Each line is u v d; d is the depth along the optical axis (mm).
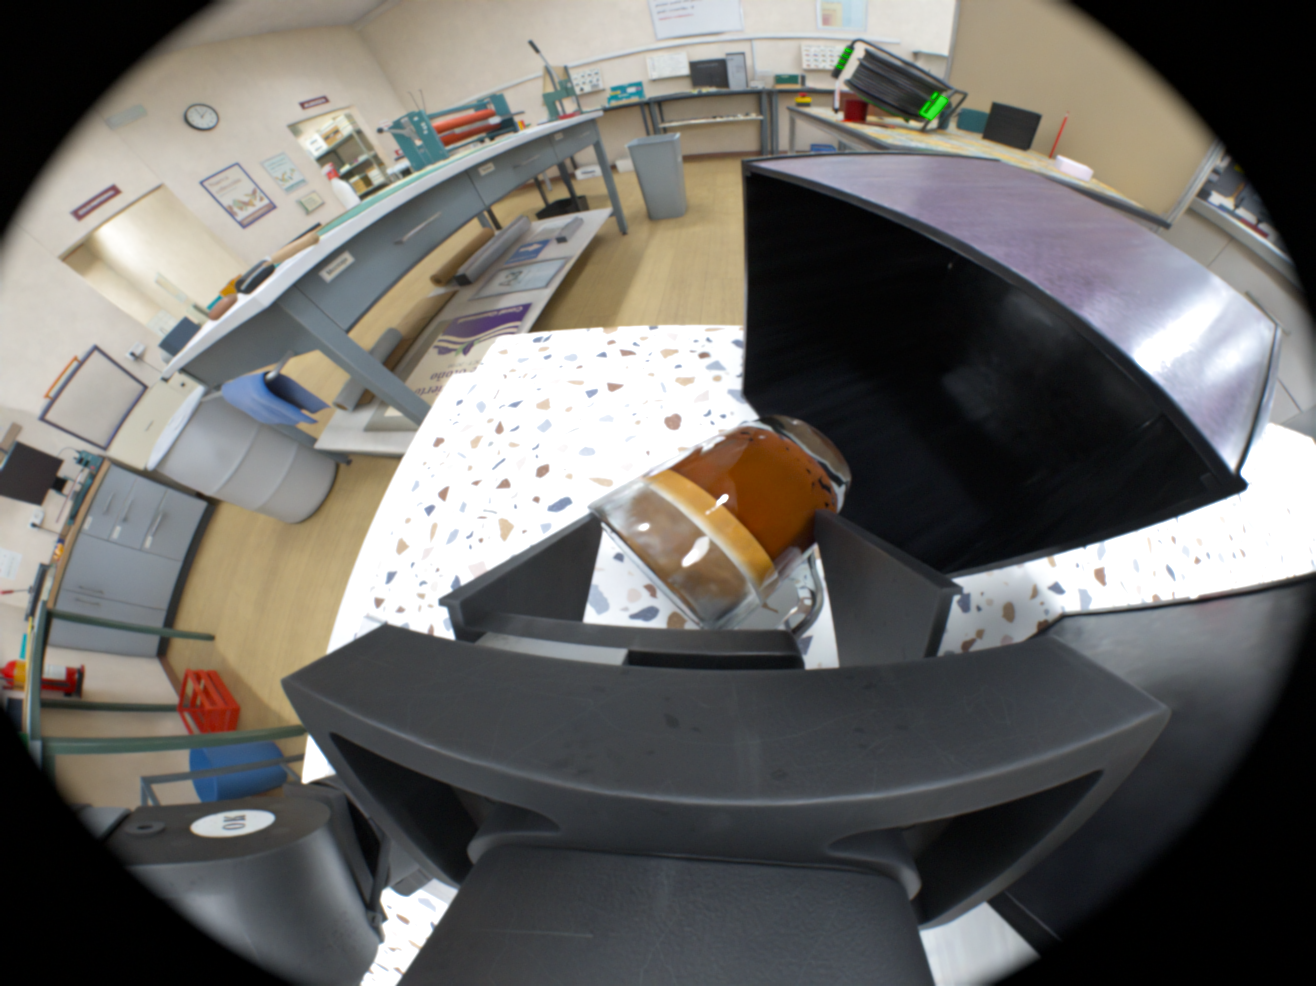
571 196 1947
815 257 127
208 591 1224
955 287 153
